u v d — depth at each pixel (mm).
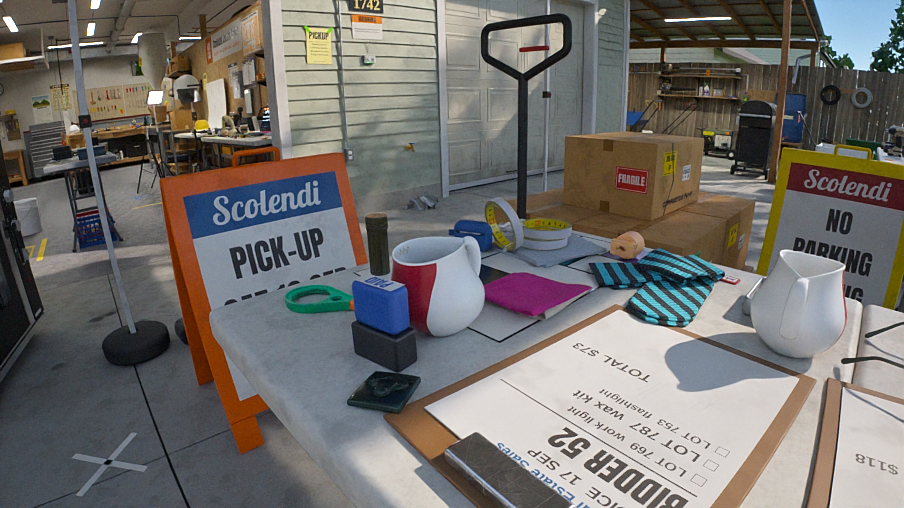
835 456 264
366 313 410
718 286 567
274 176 1380
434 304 425
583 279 602
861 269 1550
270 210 1369
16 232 1691
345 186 1542
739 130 5876
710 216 1909
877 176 1502
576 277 609
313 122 3549
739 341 432
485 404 353
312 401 367
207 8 6156
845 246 1597
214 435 1355
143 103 9930
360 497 290
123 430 1337
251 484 1165
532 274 608
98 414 1404
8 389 1486
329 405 362
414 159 4338
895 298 1449
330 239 1499
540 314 500
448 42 4458
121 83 9468
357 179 3966
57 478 1096
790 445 287
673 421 320
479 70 4834
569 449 301
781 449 285
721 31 7822
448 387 378
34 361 1703
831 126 6977
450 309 429
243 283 1307
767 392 341
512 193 4829
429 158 4459
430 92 4265
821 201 1668
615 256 684
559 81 5839
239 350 453
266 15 3100
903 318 447
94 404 1455
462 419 336
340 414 351
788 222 1768
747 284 569
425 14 4004
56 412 1388
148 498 1079
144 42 7655
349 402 357
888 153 2558
